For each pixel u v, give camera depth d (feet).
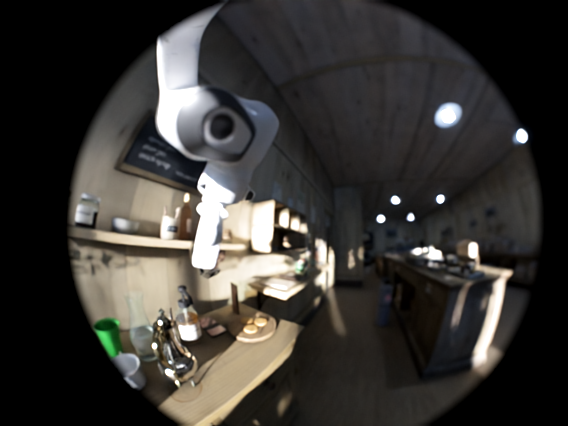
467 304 1.354
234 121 0.349
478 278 1.327
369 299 7.561
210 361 0.638
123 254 0.643
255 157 0.611
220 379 0.483
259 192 3.243
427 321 2.246
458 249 2.894
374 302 6.981
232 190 0.615
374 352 2.867
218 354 0.764
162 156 1.083
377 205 17.381
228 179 0.570
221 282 2.046
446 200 12.324
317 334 4.366
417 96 2.929
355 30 1.188
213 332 1.062
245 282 2.597
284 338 1.249
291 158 4.839
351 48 1.883
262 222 2.796
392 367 1.993
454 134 3.772
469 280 1.454
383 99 3.710
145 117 0.645
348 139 6.670
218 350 0.820
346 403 1.201
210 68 1.253
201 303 1.580
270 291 2.334
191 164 1.556
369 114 4.715
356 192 12.019
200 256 0.488
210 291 1.797
